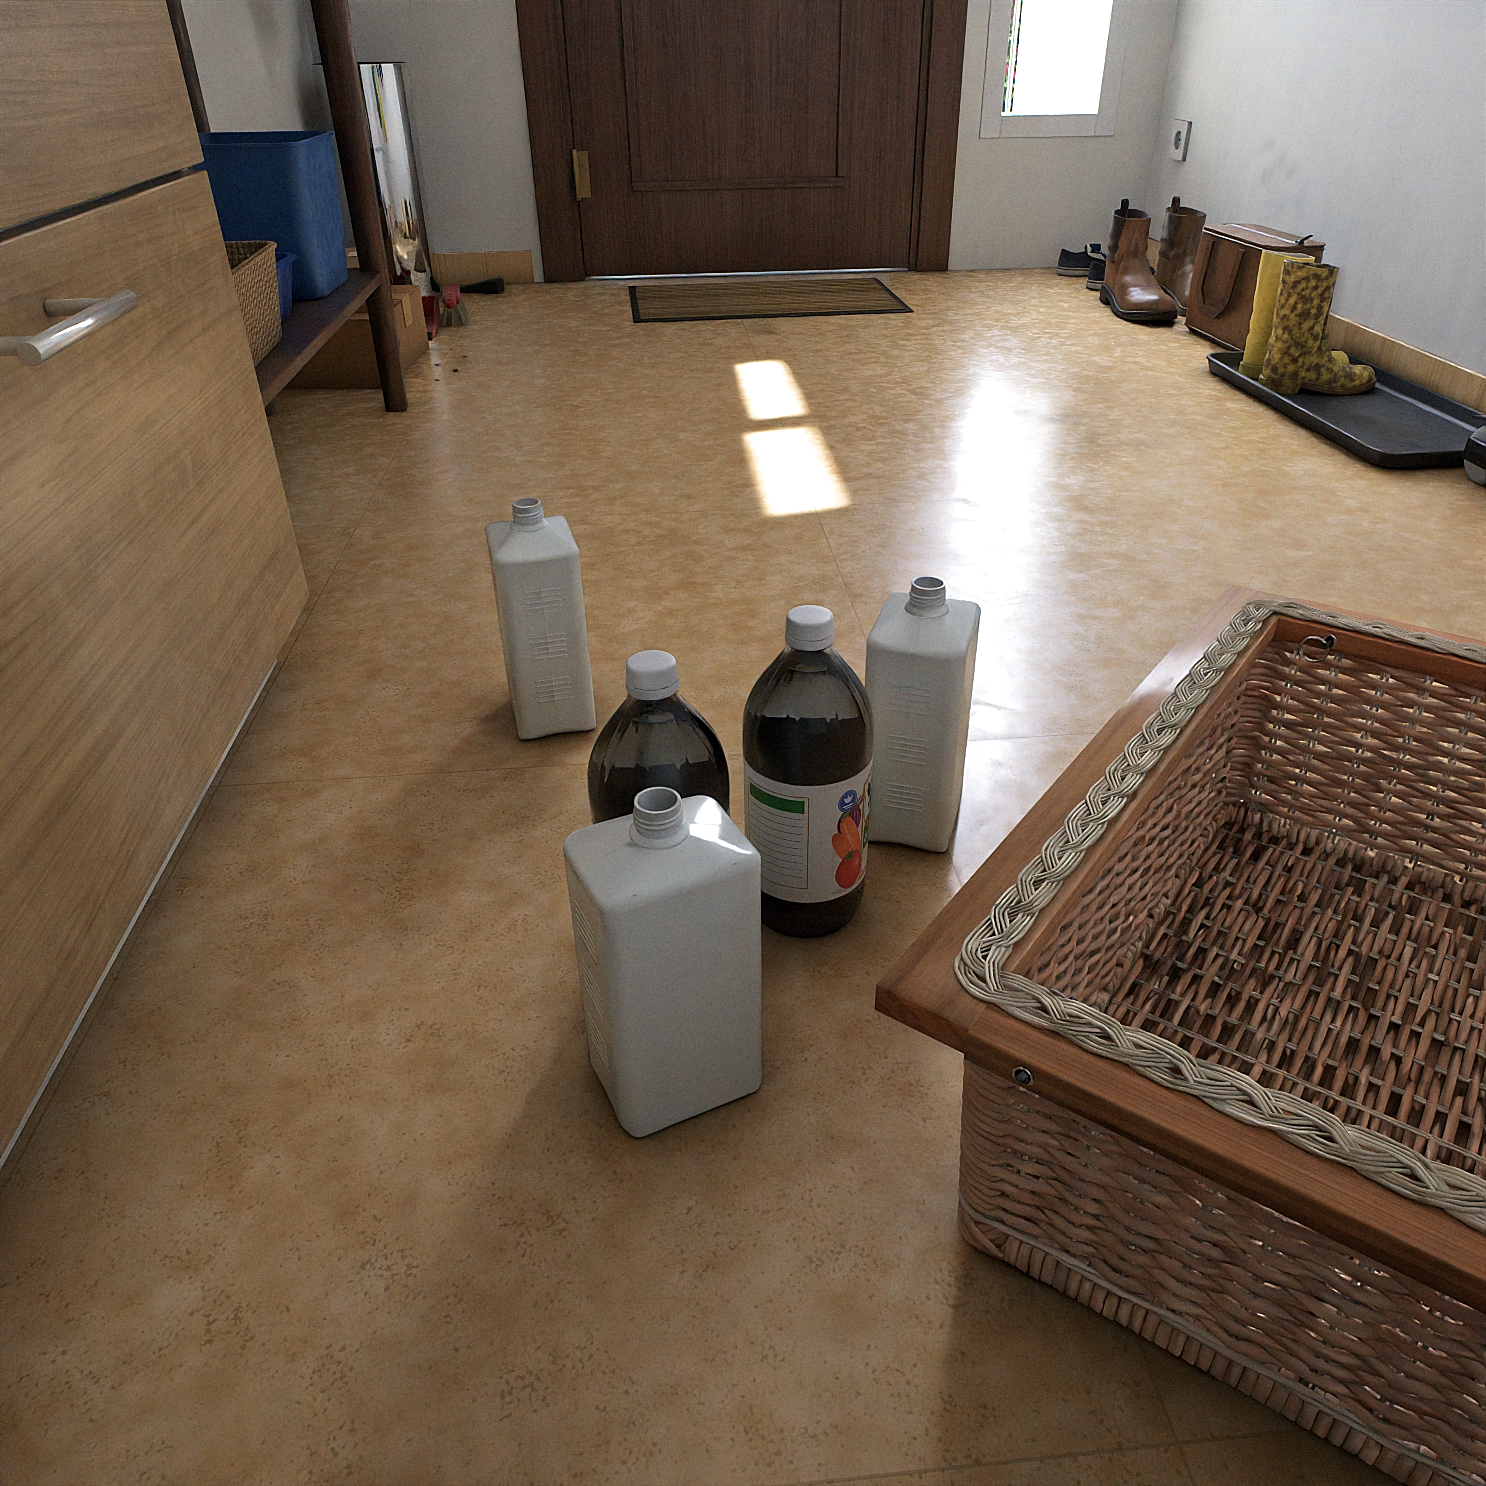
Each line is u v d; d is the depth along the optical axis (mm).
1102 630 1209
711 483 1606
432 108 2645
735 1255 602
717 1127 671
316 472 1663
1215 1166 429
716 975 625
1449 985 734
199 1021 747
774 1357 556
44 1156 659
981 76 2717
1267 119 2327
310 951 803
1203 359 2156
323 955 799
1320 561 1356
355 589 1317
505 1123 675
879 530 1452
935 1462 514
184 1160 656
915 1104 684
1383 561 1354
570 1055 719
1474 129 1756
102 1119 681
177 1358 558
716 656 1169
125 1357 559
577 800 955
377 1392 543
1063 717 1060
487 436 1800
